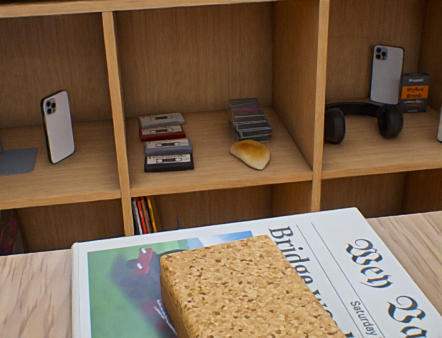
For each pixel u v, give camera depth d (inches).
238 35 61.78
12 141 59.44
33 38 59.29
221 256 13.62
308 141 52.73
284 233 16.45
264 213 70.62
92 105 62.76
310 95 50.91
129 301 14.23
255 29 61.76
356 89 65.84
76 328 13.53
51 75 60.97
